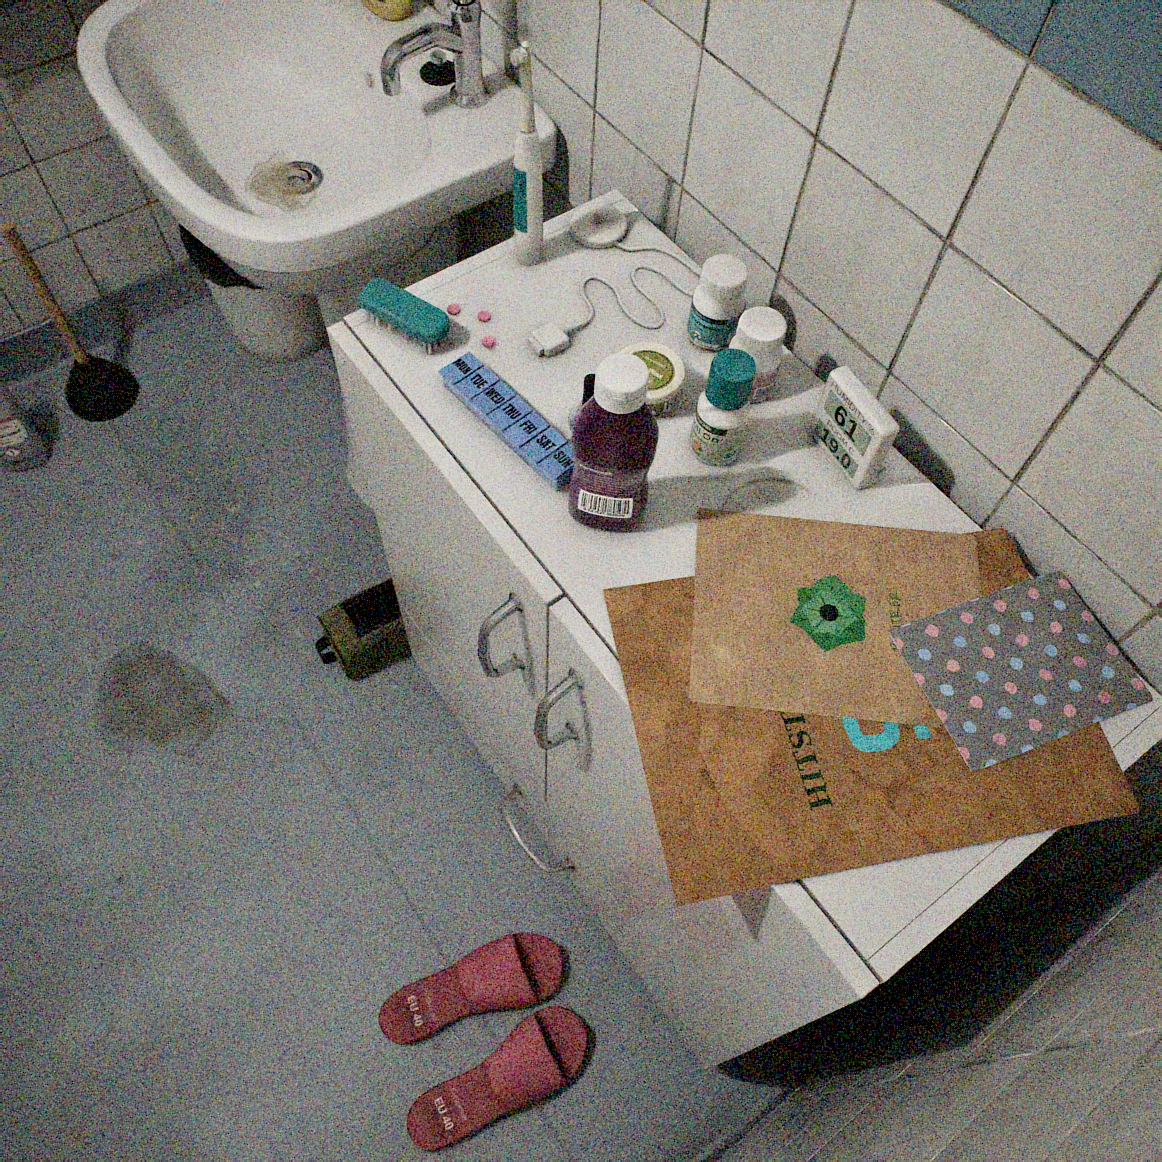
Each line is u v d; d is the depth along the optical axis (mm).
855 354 950
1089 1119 479
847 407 858
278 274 1135
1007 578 859
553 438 890
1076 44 627
